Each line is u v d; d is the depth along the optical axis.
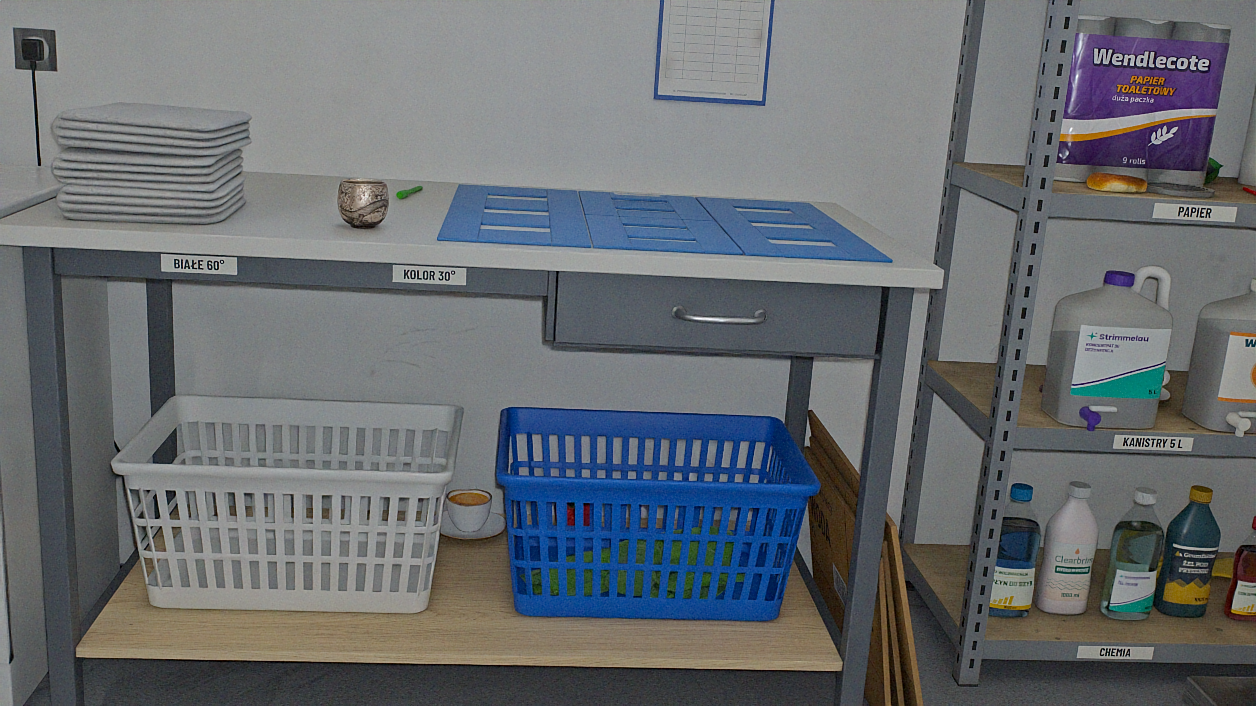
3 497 1.971
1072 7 2.061
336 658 2.046
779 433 2.438
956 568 2.669
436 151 2.488
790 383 2.615
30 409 2.066
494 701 2.226
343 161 2.479
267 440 2.419
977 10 2.493
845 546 2.328
